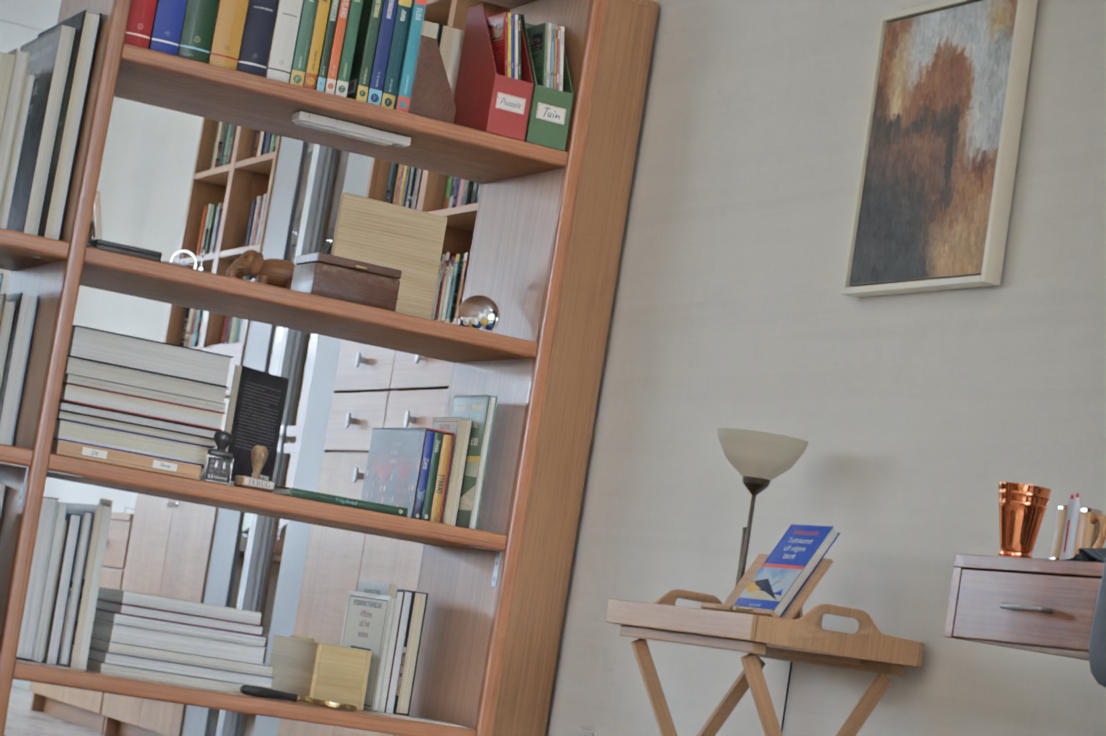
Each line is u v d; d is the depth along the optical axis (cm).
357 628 456.9
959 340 563.2
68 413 421.1
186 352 428.9
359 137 438.3
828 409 604.4
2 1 1012.3
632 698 660.0
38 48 427.7
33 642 417.2
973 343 558.4
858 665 560.4
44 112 416.0
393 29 435.8
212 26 421.6
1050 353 533.7
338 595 726.9
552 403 698.1
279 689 450.0
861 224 598.5
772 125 651.0
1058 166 542.8
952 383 562.6
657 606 566.9
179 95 436.5
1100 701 498.9
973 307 560.8
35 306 418.3
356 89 432.7
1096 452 514.5
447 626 455.8
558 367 699.1
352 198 447.2
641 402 684.7
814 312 617.6
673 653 646.1
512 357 449.9
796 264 628.8
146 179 1109.2
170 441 428.8
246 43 424.5
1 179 414.3
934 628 551.7
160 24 417.2
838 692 579.1
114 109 1173.5
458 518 448.4
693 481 653.2
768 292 638.0
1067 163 540.2
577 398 701.4
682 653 642.3
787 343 625.8
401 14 436.3
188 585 837.8
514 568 441.7
